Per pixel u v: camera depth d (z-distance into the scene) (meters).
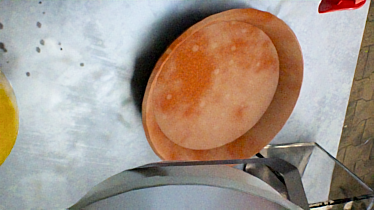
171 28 0.239
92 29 0.218
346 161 1.994
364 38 1.600
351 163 2.028
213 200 0.058
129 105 0.252
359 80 1.720
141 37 0.233
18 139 0.230
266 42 0.269
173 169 0.105
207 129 0.284
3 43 0.201
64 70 0.222
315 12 0.283
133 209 0.056
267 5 0.261
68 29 0.212
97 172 0.267
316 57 0.306
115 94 0.244
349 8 0.225
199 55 0.250
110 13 0.218
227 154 0.296
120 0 0.217
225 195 0.061
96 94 0.238
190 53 0.246
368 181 2.194
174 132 0.272
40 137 0.236
